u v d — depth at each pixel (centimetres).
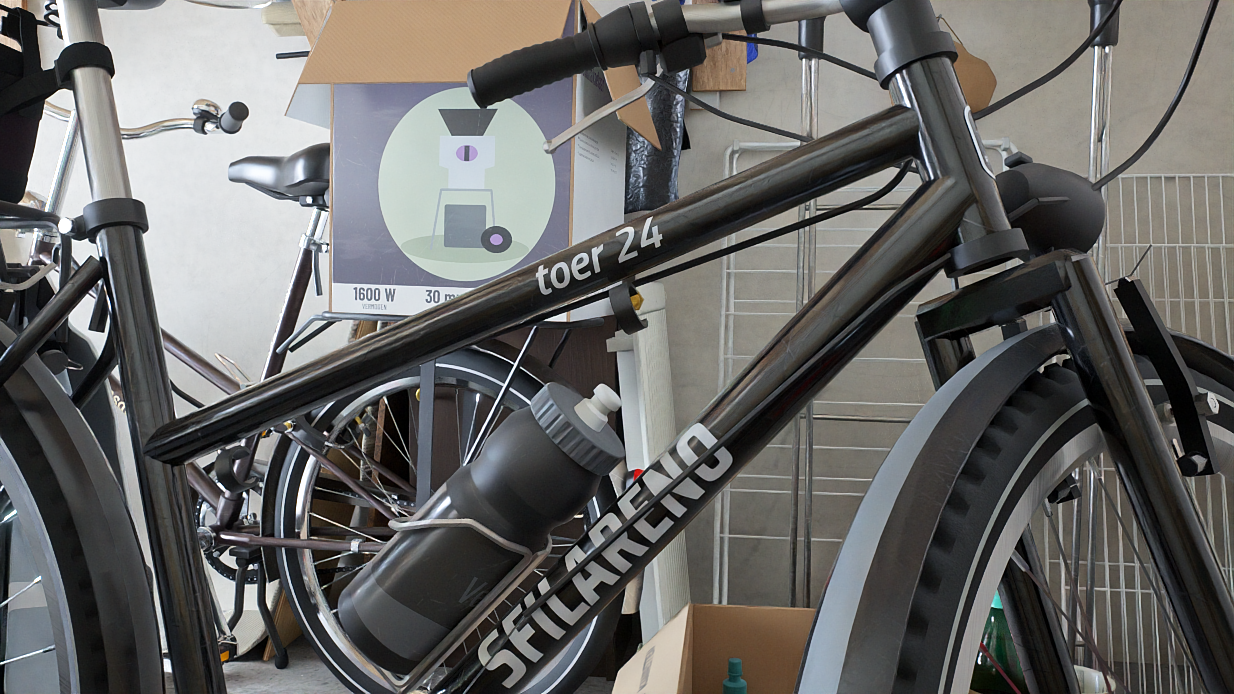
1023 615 54.4
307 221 202.4
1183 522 47.9
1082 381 50.6
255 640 181.0
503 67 79.4
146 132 176.6
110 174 72.9
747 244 61.2
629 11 78.1
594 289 61.5
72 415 73.6
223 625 156.9
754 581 194.5
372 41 128.5
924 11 55.5
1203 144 178.4
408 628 60.6
